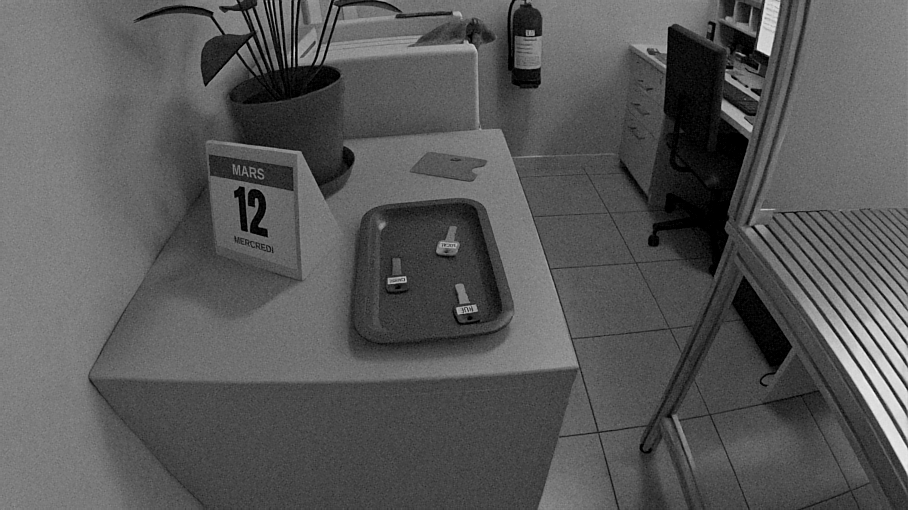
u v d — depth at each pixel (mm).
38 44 314
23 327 302
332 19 1545
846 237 750
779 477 1154
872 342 546
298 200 439
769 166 719
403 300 439
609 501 1193
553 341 392
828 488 1082
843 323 585
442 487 497
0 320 277
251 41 840
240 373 379
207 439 432
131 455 423
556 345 389
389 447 437
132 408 402
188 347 403
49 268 340
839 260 704
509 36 2156
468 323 411
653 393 1471
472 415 404
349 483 488
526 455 456
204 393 382
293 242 457
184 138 598
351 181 629
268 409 395
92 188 405
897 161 748
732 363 1527
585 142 2632
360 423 409
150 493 442
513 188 592
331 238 505
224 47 401
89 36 385
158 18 514
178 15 563
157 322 430
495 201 570
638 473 1251
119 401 395
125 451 415
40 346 319
